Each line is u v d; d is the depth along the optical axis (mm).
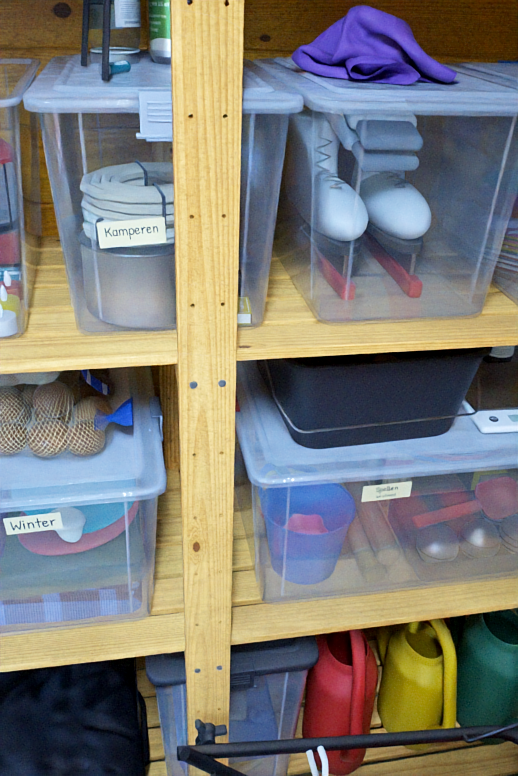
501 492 1326
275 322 947
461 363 1028
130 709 1381
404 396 1042
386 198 1024
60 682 1367
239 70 694
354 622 1154
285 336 908
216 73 691
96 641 1102
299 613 1167
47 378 1046
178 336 822
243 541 1311
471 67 1118
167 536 1315
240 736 1404
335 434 1057
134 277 866
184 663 1199
